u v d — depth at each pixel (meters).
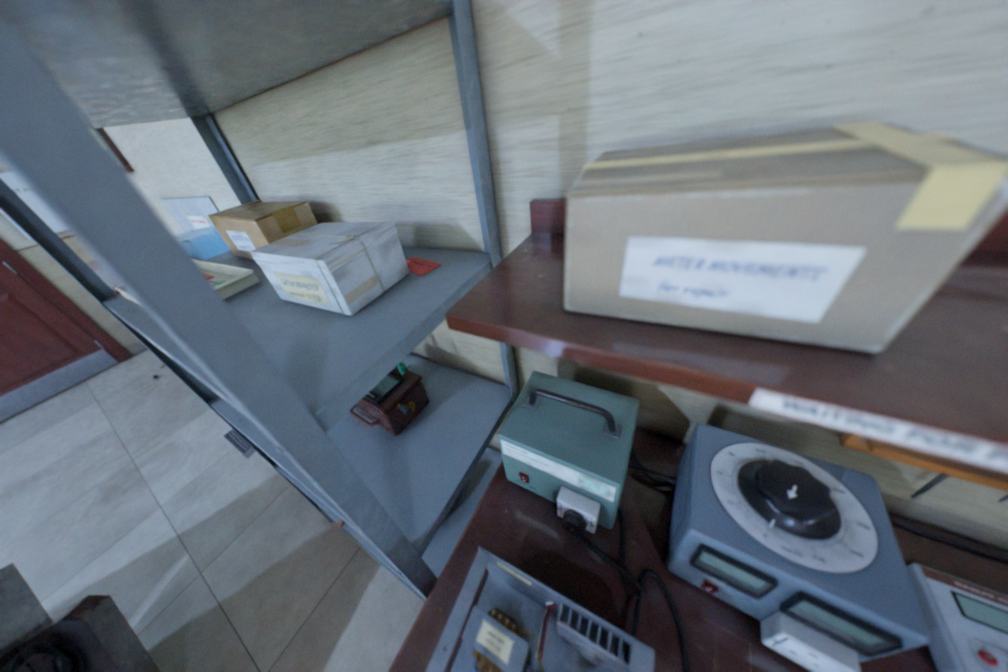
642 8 0.316
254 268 0.753
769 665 0.375
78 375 2.852
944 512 0.440
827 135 0.240
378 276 0.504
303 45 0.405
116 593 1.355
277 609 1.212
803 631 0.343
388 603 1.170
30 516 1.758
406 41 0.457
